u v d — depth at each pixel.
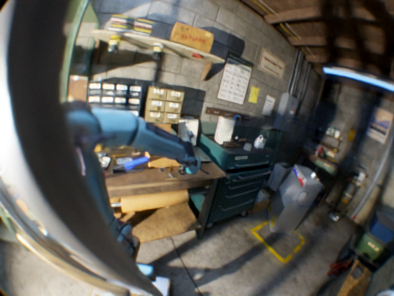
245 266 1.157
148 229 1.082
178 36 0.791
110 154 0.896
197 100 1.349
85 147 0.202
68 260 0.305
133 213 1.174
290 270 1.128
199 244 1.315
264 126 2.061
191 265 1.072
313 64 2.322
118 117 0.260
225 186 1.283
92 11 0.398
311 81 2.353
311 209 2.267
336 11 0.673
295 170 1.725
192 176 0.937
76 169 0.072
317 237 1.614
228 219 1.753
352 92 2.076
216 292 0.867
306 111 2.656
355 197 2.087
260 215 1.938
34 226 0.178
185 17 0.912
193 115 1.383
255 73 1.572
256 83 1.645
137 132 0.303
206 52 0.929
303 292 0.863
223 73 1.349
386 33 0.501
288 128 2.239
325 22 0.983
